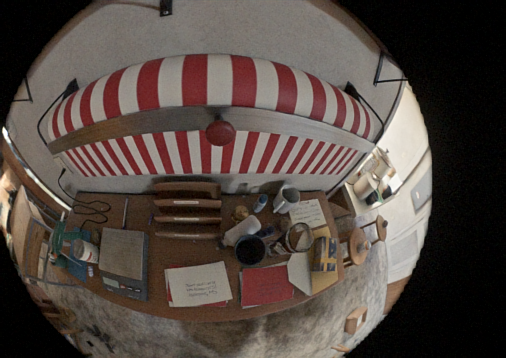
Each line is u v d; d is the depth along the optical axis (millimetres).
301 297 297
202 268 373
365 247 466
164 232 389
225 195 534
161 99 116
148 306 282
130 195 517
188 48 152
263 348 522
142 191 520
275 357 395
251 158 199
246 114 125
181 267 373
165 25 107
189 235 395
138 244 367
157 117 122
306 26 84
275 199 490
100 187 488
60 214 1034
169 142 168
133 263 329
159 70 102
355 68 110
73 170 374
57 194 557
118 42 107
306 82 108
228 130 106
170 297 310
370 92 136
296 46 130
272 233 393
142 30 103
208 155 192
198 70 104
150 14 78
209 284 343
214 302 308
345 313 506
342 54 100
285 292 314
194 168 214
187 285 338
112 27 72
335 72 146
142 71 100
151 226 450
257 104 125
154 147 173
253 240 369
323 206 506
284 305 290
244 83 111
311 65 155
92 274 293
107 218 445
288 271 353
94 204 476
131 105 115
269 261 391
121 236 374
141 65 102
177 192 454
